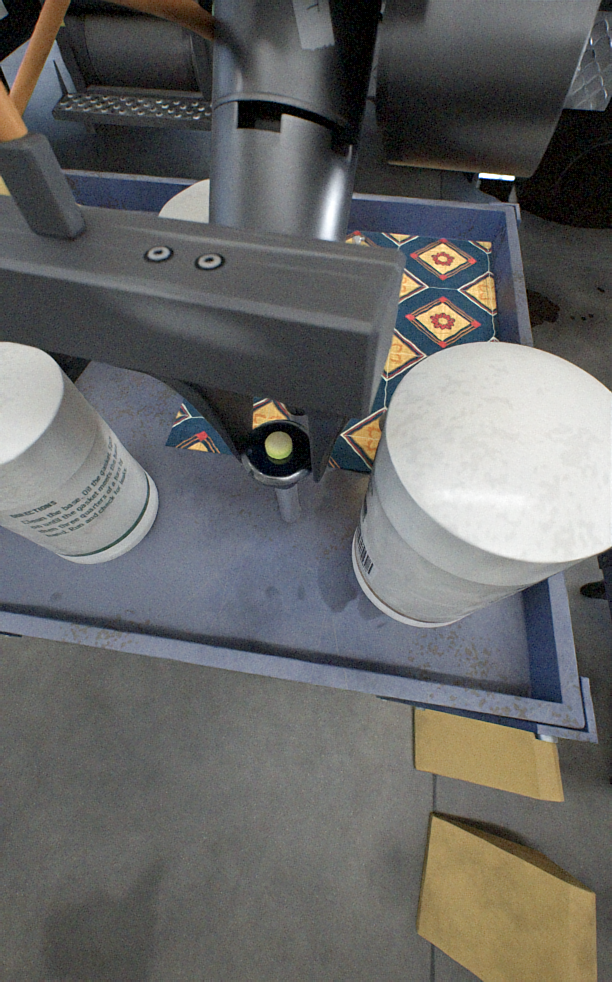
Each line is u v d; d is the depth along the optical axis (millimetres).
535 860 788
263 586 310
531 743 804
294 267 83
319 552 322
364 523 239
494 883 772
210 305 79
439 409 157
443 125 126
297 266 83
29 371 209
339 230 153
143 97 1539
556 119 117
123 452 283
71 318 94
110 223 95
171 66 1460
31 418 200
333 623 297
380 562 230
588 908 691
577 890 702
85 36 1438
